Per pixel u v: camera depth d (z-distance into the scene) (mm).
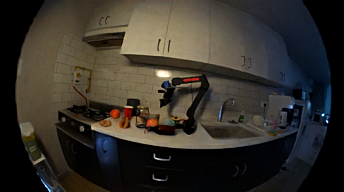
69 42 565
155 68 1069
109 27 749
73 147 494
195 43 756
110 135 481
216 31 759
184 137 578
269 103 1073
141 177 509
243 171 490
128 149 505
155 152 509
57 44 421
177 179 515
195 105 757
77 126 533
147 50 747
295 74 1148
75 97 797
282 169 626
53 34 323
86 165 498
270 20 678
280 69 785
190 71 1078
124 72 1061
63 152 488
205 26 756
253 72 772
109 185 505
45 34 221
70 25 490
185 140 538
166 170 512
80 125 537
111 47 1003
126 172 506
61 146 487
